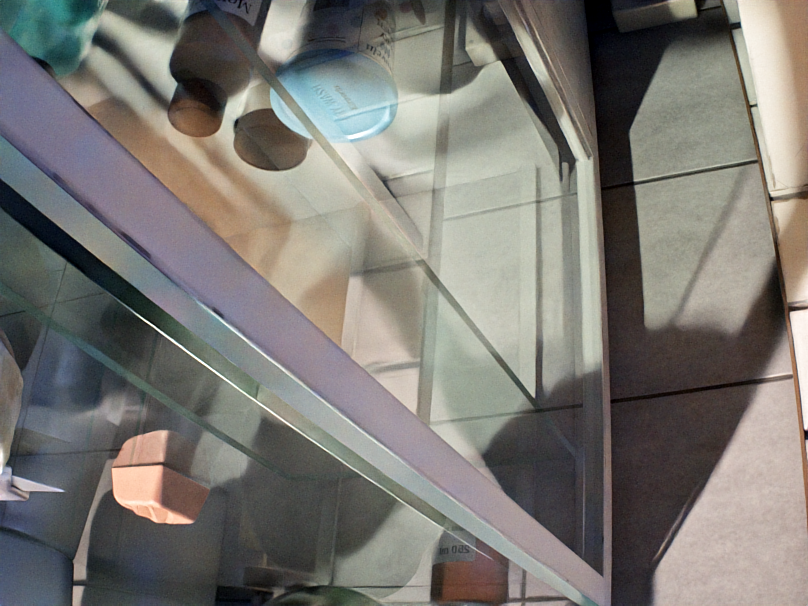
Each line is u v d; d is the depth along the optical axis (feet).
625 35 2.719
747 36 1.691
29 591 1.453
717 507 1.890
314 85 1.812
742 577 1.782
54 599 1.502
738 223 2.220
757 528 1.822
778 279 2.093
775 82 1.797
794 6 1.597
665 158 2.421
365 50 1.789
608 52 2.713
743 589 1.768
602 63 2.700
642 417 2.083
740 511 1.860
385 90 1.806
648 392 2.108
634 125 2.525
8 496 1.050
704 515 1.894
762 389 1.978
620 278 2.299
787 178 2.085
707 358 2.081
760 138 2.229
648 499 1.974
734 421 1.972
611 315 2.257
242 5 1.530
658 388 2.101
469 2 1.809
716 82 2.472
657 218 2.338
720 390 2.026
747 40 1.701
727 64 2.487
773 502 1.834
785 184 2.107
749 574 1.778
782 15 1.624
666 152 2.430
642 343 2.180
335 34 1.789
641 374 2.140
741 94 2.412
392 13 1.940
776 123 1.914
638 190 2.409
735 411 1.983
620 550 1.942
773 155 2.015
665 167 2.406
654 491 1.977
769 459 1.888
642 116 2.529
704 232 2.253
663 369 2.120
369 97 1.835
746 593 1.760
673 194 2.352
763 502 1.845
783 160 2.026
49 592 1.495
